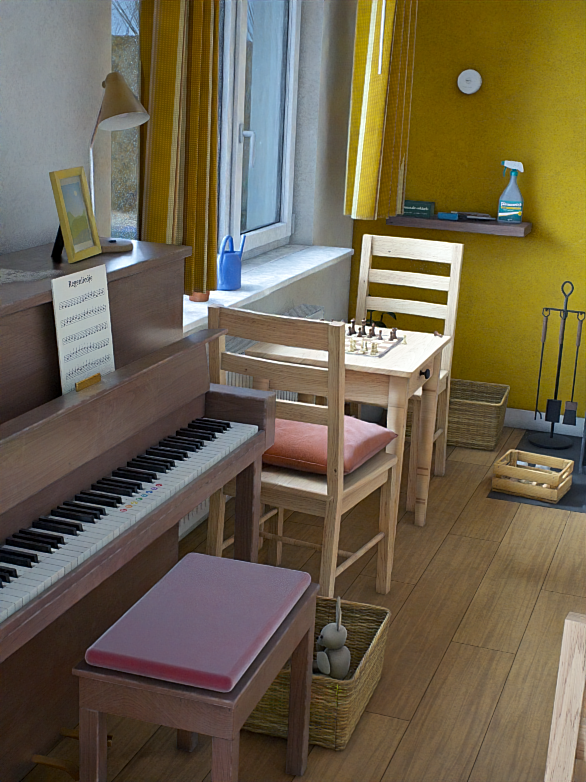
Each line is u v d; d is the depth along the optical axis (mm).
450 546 4189
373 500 4592
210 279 3322
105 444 2568
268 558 3960
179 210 3216
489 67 5261
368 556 4073
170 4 3007
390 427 3805
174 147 3096
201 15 3058
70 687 2815
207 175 3213
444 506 4564
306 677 2740
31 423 2197
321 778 2807
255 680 2342
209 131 3183
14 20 2806
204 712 2250
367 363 3788
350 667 3325
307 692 2756
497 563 4064
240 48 4295
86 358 2597
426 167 5460
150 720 2292
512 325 5497
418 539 4237
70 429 2434
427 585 3868
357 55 4900
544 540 4280
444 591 3830
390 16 4756
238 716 2263
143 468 2695
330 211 5284
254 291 4061
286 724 2939
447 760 2903
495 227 5216
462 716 3101
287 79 4857
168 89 3059
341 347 3181
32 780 2749
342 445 3296
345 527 4315
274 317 3229
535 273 5406
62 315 2498
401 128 5020
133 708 2298
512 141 5303
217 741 2257
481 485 4810
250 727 2975
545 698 3209
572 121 5197
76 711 2860
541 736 3026
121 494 2536
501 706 3158
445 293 5569
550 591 3866
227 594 2573
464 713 3116
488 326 5537
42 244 3053
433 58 5334
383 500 3711
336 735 2903
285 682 2902
